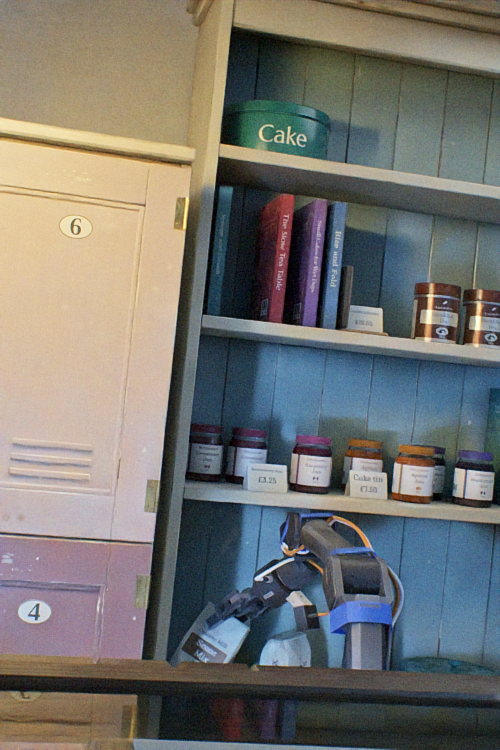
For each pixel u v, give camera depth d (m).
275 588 1.829
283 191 2.097
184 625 2.065
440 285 2.009
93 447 1.587
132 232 1.601
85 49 2.116
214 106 1.840
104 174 1.584
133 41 2.137
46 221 1.573
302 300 1.935
